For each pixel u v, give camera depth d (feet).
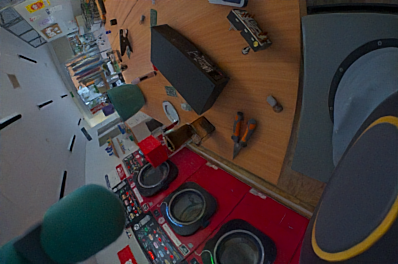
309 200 4.021
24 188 2.806
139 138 11.129
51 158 5.813
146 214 5.800
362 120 0.226
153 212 5.909
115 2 1.772
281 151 1.141
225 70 1.134
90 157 11.581
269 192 5.196
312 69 0.484
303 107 0.619
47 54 11.908
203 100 1.209
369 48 0.249
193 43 1.203
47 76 10.051
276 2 0.535
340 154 0.313
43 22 5.524
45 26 6.161
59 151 7.223
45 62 10.435
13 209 1.890
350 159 0.181
